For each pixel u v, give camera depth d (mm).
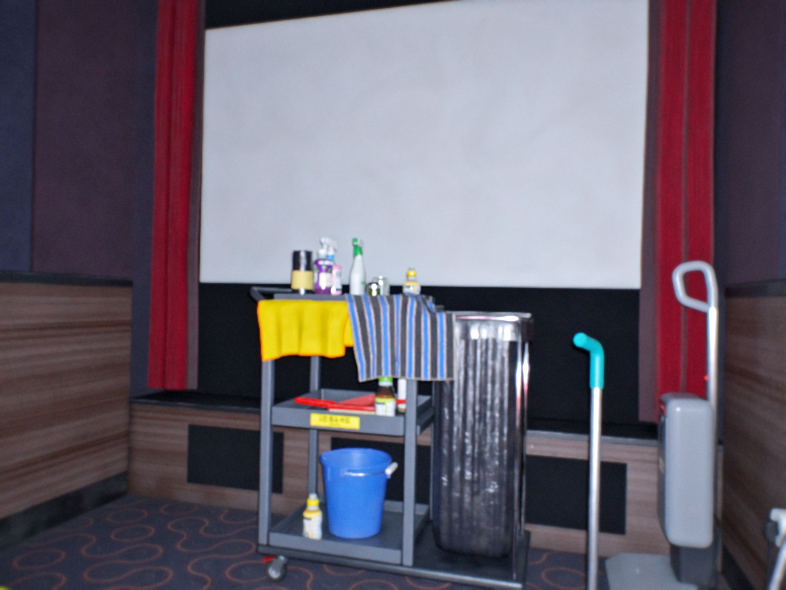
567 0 2557
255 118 2961
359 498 1993
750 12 1900
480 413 1813
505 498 1798
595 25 2525
